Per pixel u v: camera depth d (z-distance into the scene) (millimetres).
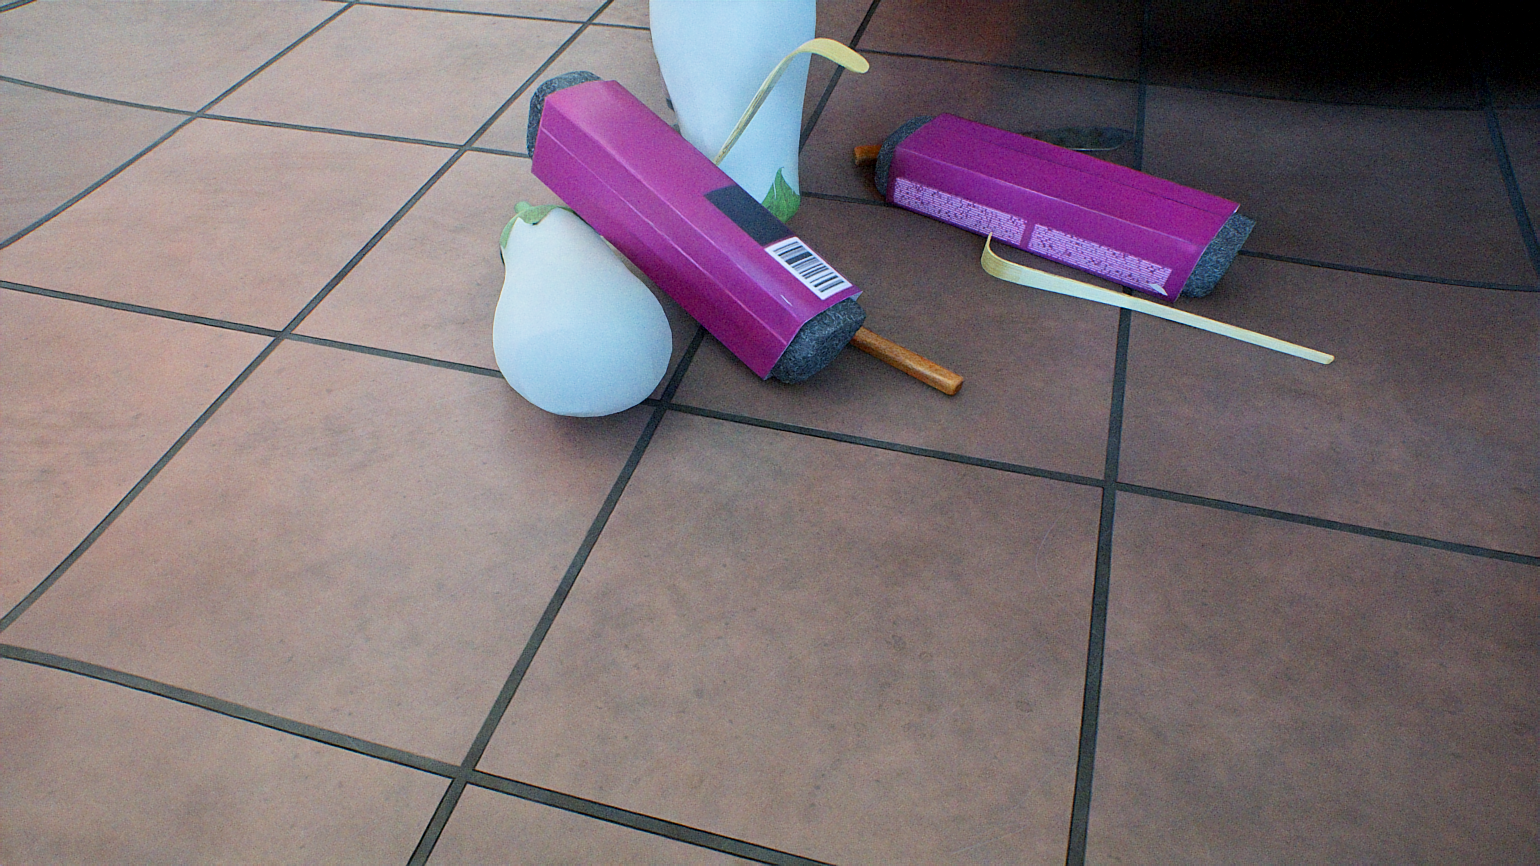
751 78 393
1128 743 305
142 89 615
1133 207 438
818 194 519
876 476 382
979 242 487
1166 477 379
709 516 370
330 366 432
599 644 333
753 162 417
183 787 300
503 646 333
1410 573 346
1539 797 293
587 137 393
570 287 355
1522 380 412
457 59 635
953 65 616
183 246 497
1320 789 293
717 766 302
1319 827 285
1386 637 329
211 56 646
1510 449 386
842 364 428
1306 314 445
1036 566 352
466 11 687
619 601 344
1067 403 408
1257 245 481
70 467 393
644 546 361
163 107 599
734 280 384
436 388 421
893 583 347
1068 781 297
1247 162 534
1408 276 463
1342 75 599
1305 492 373
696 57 390
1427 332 435
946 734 308
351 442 400
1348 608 337
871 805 293
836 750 305
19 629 341
